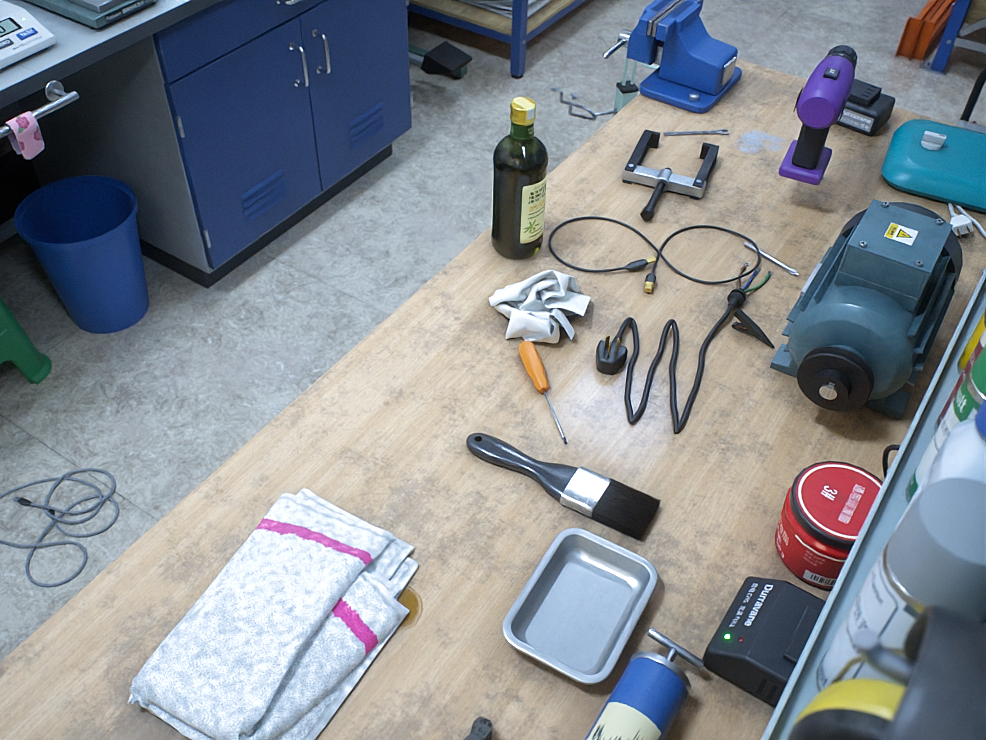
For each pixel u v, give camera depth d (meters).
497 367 1.161
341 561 0.924
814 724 0.454
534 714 0.854
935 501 0.520
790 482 1.045
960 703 0.343
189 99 2.138
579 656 0.891
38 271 2.598
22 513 2.036
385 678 0.875
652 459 1.064
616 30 3.675
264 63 2.289
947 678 0.349
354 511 1.006
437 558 0.967
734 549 0.982
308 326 2.465
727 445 1.081
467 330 1.207
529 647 0.873
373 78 2.674
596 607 0.928
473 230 2.766
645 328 1.216
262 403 2.273
